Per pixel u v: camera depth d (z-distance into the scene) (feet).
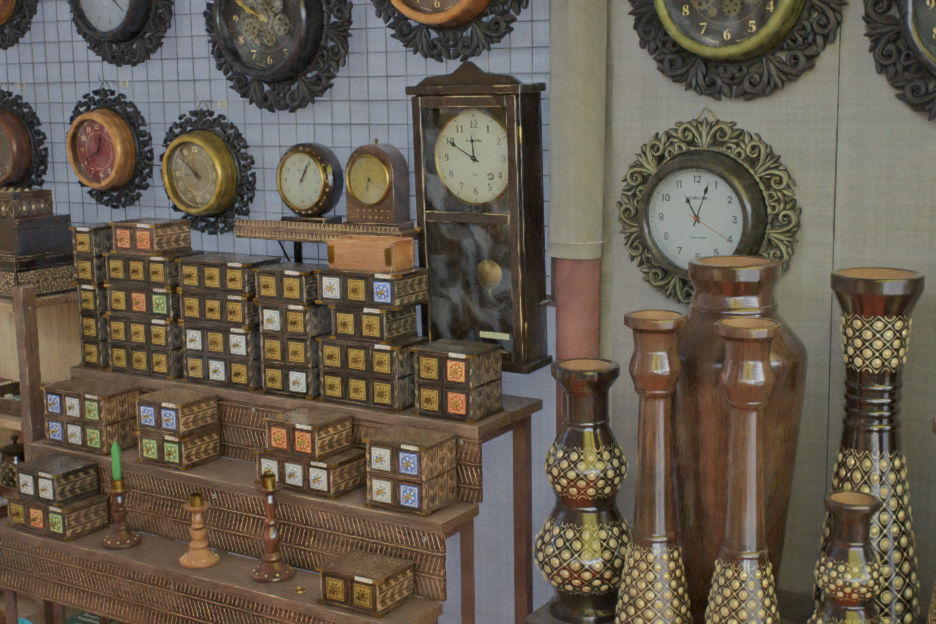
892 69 7.157
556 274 8.351
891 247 7.396
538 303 8.552
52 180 11.111
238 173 9.780
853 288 6.821
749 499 6.742
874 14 7.152
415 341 8.529
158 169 10.423
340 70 9.341
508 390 8.965
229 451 9.228
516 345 8.444
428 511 7.929
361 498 8.285
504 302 8.790
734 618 6.786
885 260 7.424
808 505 7.886
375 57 9.162
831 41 7.322
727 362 6.686
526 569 8.897
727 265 7.485
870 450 6.979
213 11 9.418
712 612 6.889
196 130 9.911
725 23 7.544
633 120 8.121
